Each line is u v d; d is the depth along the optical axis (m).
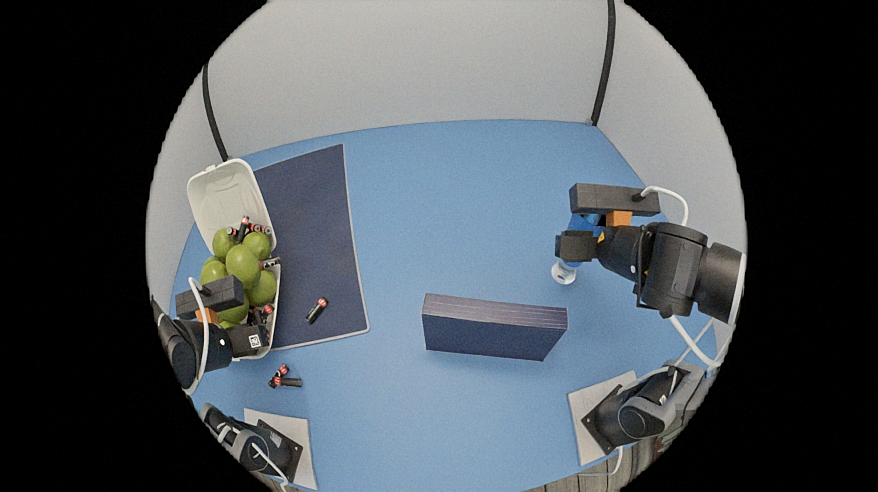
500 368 0.409
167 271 0.448
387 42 0.622
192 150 0.560
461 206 0.614
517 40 0.647
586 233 0.333
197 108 0.524
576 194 0.303
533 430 0.346
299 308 0.463
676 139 0.503
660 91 0.500
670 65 0.401
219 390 0.346
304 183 0.668
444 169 0.691
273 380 0.358
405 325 0.454
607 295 0.479
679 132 0.483
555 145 0.770
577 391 0.368
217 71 0.505
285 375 0.389
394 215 0.599
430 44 0.644
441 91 0.762
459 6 0.558
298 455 0.295
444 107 0.804
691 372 0.206
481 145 0.757
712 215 0.420
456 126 0.820
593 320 0.450
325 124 0.784
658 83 0.494
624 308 0.460
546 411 0.362
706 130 0.369
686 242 0.166
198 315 0.242
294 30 0.521
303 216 0.597
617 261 0.270
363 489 0.283
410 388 0.391
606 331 0.436
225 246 0.404
